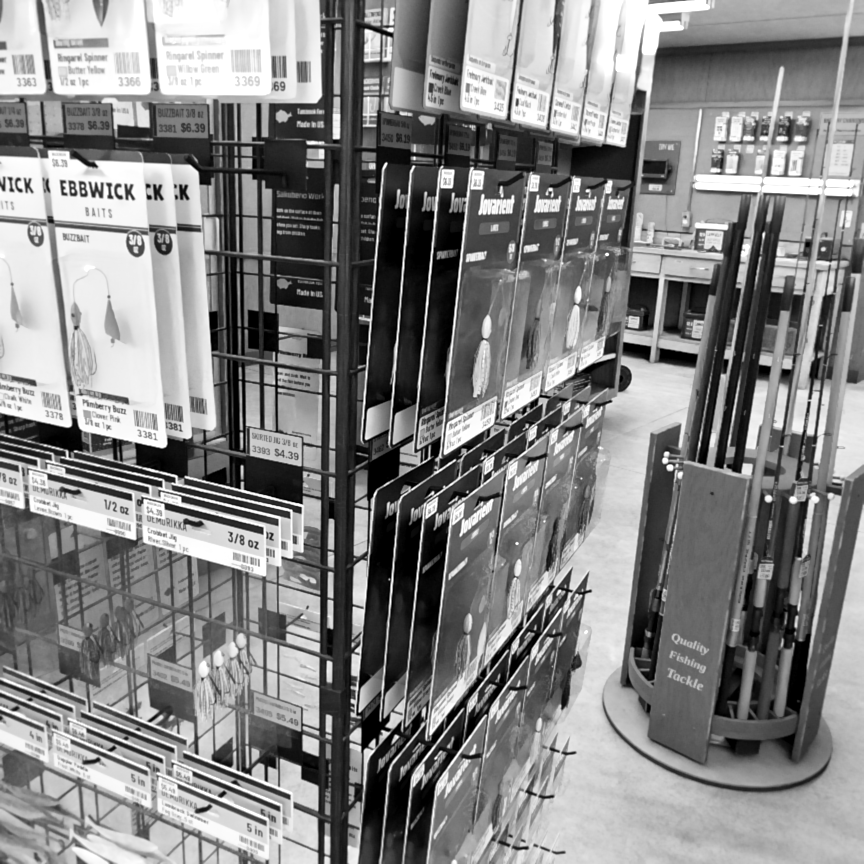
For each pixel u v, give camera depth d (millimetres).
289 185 578
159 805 663
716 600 1928
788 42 6257
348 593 660
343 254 575
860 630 2751
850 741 2185
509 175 591
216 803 633
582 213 773
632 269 6777
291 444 628
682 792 1971
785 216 6502
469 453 723
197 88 506
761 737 2011
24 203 578
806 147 6317
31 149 561
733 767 2036
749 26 5811
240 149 1120
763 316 1823
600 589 2947
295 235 1211
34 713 733
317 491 1308
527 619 983
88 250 564
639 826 1859
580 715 2240
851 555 2002
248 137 5634
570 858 1762
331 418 4861
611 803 1925
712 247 6475
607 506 3718
